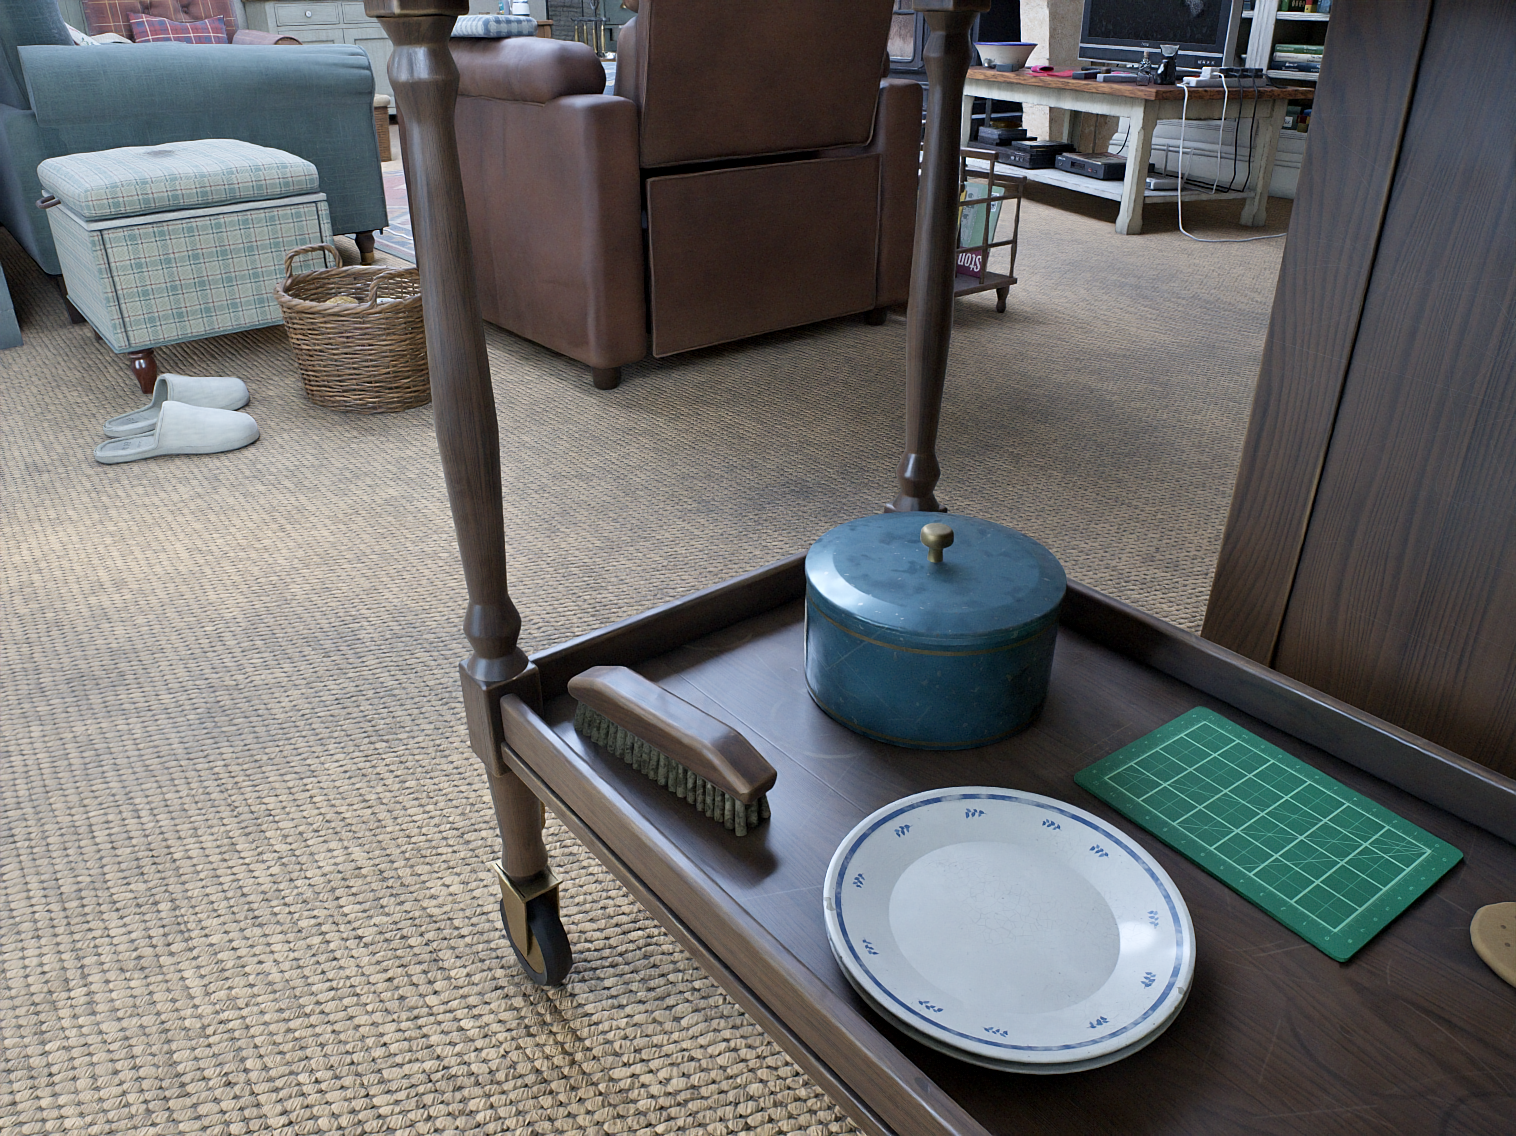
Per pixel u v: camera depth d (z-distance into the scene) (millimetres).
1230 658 709
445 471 615
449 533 1506
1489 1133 437
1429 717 724
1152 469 1704
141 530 1520
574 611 1312
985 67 4187
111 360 2275
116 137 2422
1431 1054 473
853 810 631
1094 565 1414
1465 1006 496
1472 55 589
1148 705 722
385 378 1922
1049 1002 493
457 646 1241
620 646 752
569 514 1560
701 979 815
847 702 692
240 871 915
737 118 1976
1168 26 3615
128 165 2002
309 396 2002
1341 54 640
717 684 748
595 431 1860
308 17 6292
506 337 2389
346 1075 737
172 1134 693
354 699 1146
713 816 626
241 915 870
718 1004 794
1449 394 655
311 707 1133
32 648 1236
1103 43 3987
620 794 590
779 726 704
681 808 633
